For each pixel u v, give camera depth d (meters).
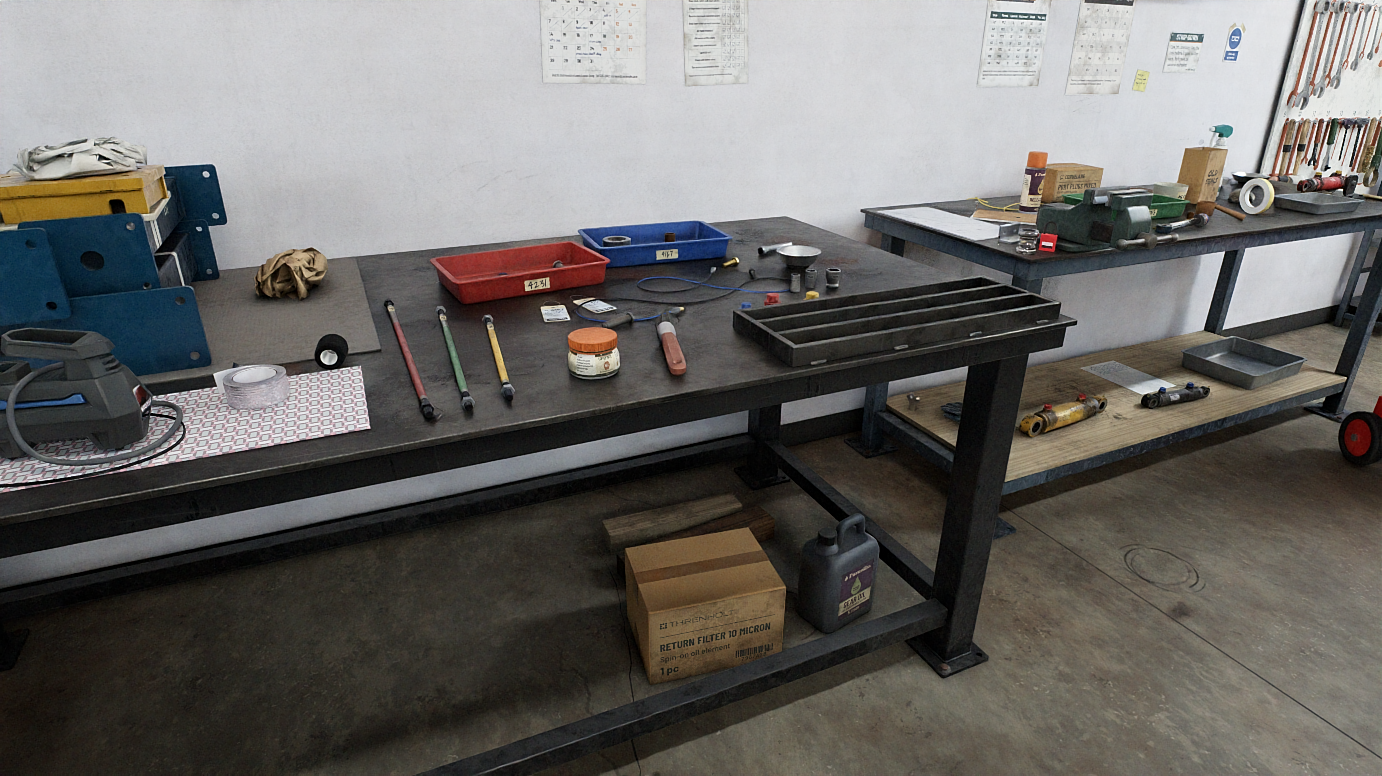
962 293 1.585
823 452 2.883
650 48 2.158
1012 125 2.811
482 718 1.722
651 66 2.178
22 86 1.613
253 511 2.167
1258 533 2.392
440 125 2.003
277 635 1.959
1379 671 1.839
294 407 1.129
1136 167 3.176
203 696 1.766
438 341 1.399
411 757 1.622
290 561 2.247
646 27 2.132
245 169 1.853
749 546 1.965
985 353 1.468
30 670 1.826
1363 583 2.156
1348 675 1.829
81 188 1.206
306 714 1.724
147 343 1.225
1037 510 2.519
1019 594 2.126
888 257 1.984
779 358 1.328
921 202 2.765
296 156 1.889
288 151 1.878
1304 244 3.938
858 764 1.614
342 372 1.253
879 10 2.412
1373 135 3.792
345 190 1.965
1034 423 2.579
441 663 1.878
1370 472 2.744
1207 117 3.251
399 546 2.322
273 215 1.916
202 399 1.153
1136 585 2.159
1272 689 1.793
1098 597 2.112
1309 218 2.546
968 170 2.802
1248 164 3.491
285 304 1.589
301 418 1.095
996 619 2.032
